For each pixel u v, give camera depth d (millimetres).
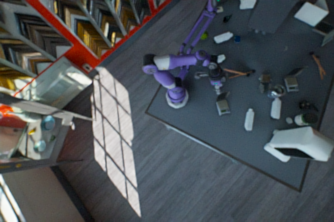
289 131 711
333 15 997
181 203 1548
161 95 959
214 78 584
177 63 523
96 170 1714
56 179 1607
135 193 1613
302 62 931
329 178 1486
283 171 784
